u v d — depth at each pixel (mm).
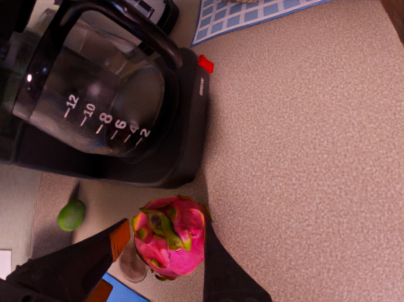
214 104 237
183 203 149
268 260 156
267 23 216
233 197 192
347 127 142
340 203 133
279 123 181
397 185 108
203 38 282
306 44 179
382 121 124
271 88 194
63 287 63
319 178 148
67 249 83
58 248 381
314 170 152
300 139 165
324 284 123
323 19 171
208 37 275
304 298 128
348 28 152
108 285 140
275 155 176
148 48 354
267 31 213
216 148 219
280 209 162
